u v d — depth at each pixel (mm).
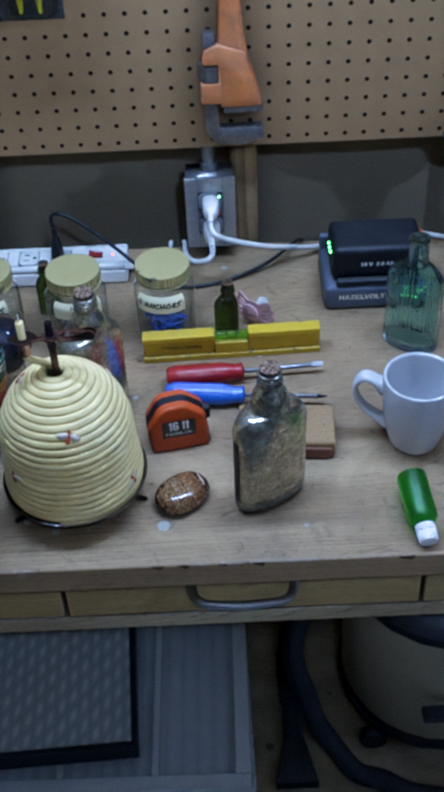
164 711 1826
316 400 1326
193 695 1843
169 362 1389
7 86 1369
